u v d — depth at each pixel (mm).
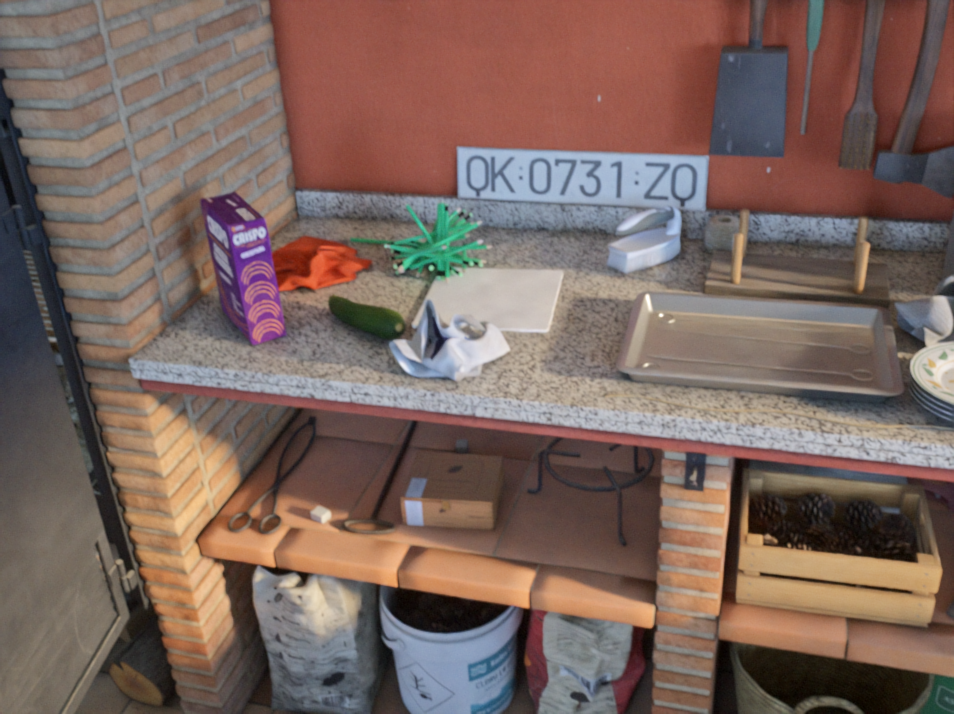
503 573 1783
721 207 1948
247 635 2155
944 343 1467
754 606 1679
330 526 1926
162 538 1875
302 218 2183
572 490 1985
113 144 1584
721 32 1795
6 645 1554
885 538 1713
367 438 2187
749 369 1517
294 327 1724
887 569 1571
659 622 1705
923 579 1563
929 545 1605
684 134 1901
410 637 1976
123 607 1936
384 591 2080
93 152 1529
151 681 2132
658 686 1782
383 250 2002
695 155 1913
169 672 2166
